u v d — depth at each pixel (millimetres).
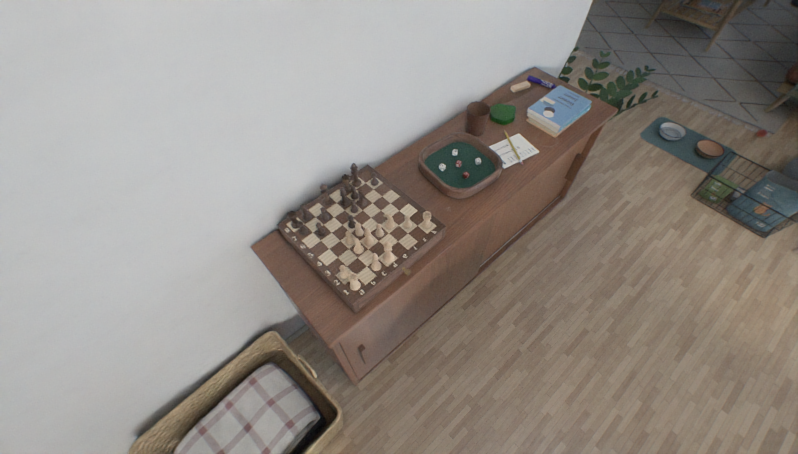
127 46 581
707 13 2780
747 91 2522
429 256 1007
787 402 1442
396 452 1350
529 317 1636
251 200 946
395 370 1512
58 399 932
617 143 2261
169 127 697
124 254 800
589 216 1948
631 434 1378
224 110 749
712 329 1601
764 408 1429
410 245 962
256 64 734
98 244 747
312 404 1321
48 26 513
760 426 1395
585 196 2026
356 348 1068
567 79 1688
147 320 963
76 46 543
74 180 648
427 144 1258
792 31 2928
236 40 681
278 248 1026
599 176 2108
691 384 1476
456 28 1068
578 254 1817
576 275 1752
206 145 769
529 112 1284
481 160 1201
